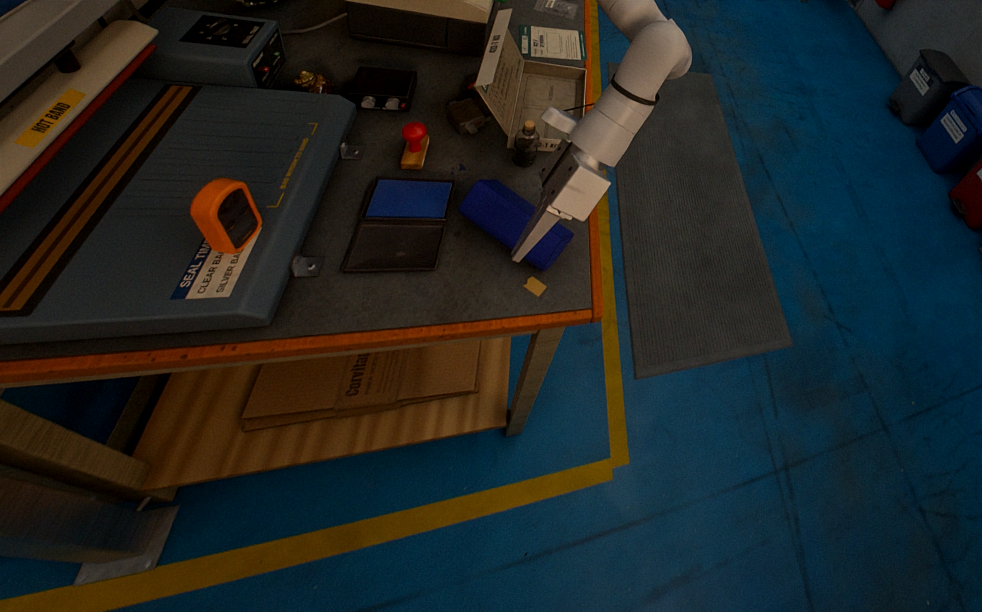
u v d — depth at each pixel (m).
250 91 0.604
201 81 0.580
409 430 0.887
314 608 0.741
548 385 1.186
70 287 0.386
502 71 0.789
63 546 0.537
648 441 1.186
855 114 2.865
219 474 0.721
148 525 0.702
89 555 0.602
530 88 0.903
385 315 0.533
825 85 2.969
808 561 1.119
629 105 0.588
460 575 0.857
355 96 0.694
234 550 0.747
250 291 0.454
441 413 0.931
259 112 0.590
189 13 0.595
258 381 0.824
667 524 1.066
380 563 0.820
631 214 1.695
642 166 1.883
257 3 0.744
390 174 0.661
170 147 0.509
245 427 0.774
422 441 0.890
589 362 1.272
